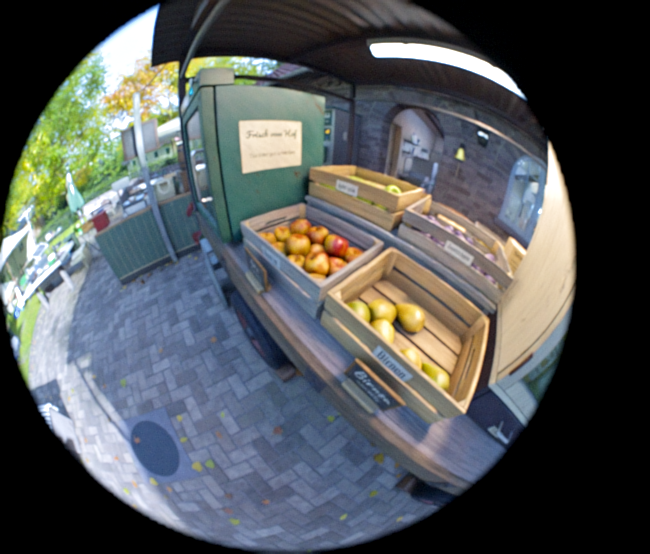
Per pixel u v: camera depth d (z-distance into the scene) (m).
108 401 0.655
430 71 0.350
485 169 0.925
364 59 0.545
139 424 0.635
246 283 0.508
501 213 0.942
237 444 0.729
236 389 1.063
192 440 0.686
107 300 1.571
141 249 1.838
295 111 0.474
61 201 16.231
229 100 0.344
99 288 1.717
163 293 1.758
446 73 0.266
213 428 0.801
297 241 0.485
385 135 1.982
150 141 1.263
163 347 1.253
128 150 1.137
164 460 0.465
